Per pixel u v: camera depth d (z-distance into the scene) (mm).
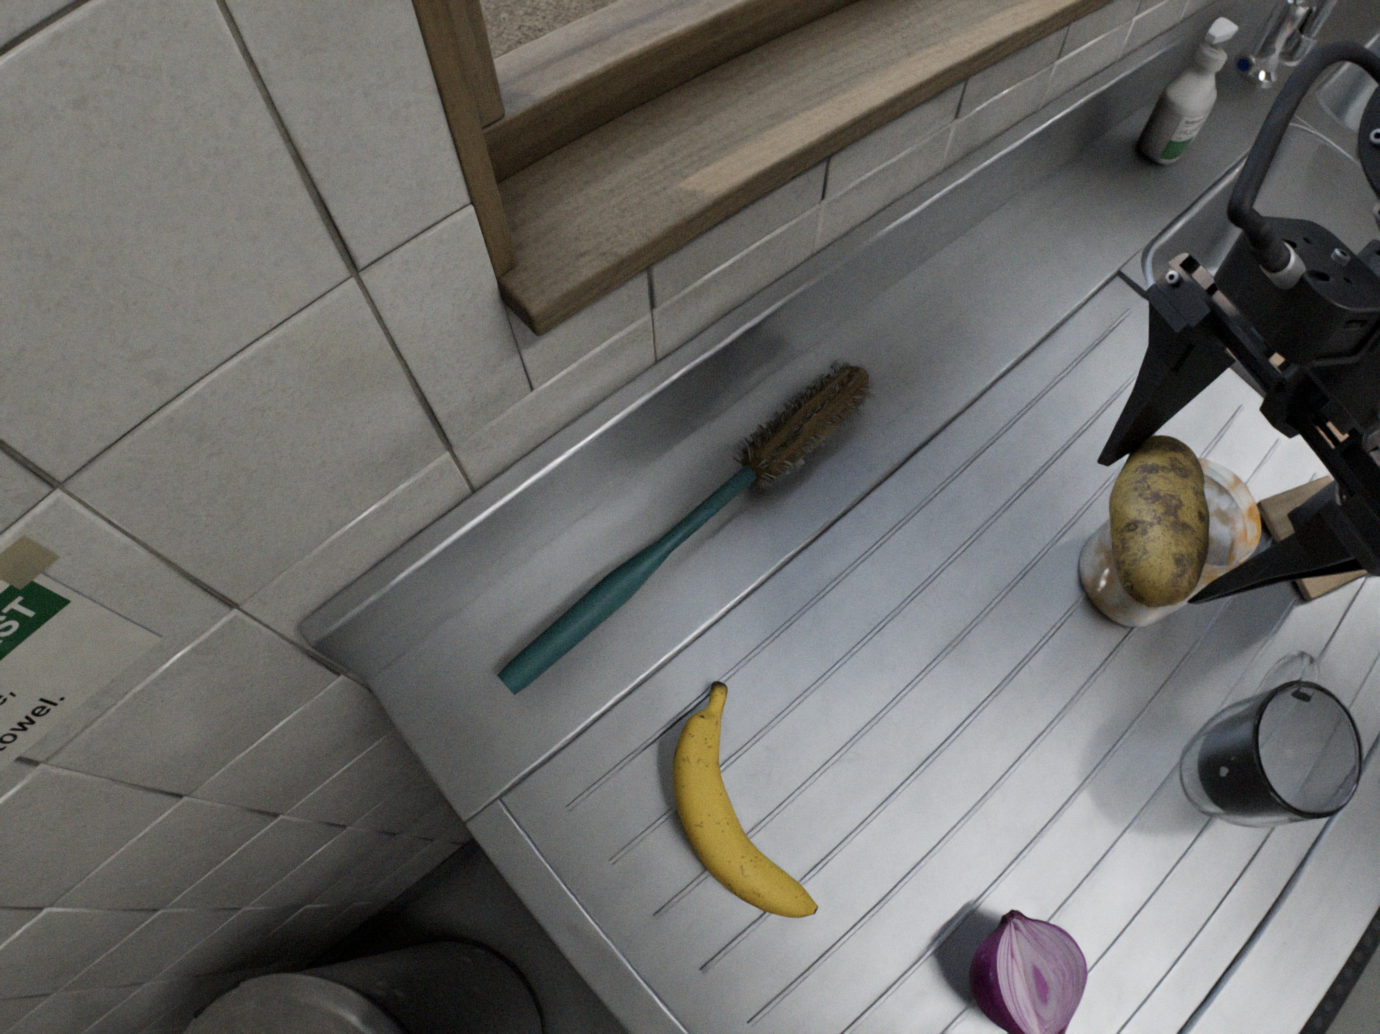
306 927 954
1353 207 815
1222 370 336
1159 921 463
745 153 419
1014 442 621
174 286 259
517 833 495
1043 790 505
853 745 523
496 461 499
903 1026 444
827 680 542
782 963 463
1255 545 454
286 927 895
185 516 341
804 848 494
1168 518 309
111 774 429
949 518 593
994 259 697
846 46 465
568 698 533
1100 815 496
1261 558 280
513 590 567
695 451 613
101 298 240
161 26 192
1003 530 588
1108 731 521
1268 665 536
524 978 1189
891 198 606
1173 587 298
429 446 439
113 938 581
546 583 569
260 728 522
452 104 289
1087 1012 441
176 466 317
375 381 372
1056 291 681
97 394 264
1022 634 553
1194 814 492
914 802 505
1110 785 504
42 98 181
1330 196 833
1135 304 684
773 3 445
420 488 462
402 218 314
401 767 769
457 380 416
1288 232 217
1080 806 499
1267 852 477
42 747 366
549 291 378
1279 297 210
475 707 530
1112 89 698
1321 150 808
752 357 592
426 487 466
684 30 419
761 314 558
